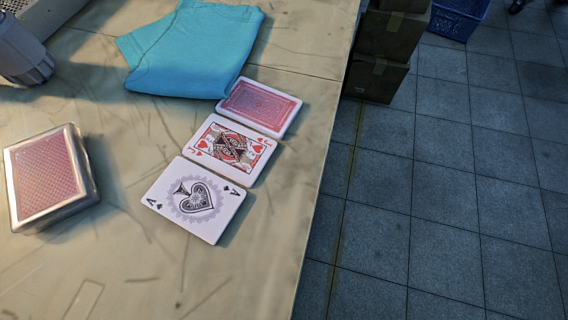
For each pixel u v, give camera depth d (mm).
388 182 1256
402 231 1149
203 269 229
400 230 1151
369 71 1308
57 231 244
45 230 244
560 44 1708
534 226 1160
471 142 1361
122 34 371
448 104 1477
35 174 252
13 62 287
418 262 1090
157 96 319
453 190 1238
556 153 1332
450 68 1606
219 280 225
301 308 1012
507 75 1580
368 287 1047
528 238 1136
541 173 1280
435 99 1493
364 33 1182
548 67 1612
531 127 1405
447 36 1725
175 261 232
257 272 228
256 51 356
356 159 1314
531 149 1342
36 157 260
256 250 236
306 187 264
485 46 1698
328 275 1067
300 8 399
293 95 320
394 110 1456
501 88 1532
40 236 242
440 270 1076
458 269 1078
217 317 212
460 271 1075
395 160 1311
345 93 1482
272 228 245
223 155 276
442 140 1366
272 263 231
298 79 332
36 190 244
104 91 322
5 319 211
